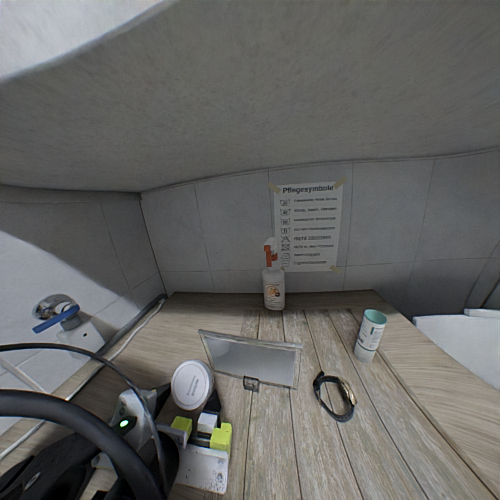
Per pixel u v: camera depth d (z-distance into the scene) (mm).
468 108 140
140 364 285
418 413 167
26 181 191
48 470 158
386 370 221
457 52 84
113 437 76
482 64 96
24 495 150
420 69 90
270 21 59
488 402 175
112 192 378
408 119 151
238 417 192
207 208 466
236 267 515
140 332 380
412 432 154
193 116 132
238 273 521
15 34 65
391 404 178
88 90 79
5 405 65
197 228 493
